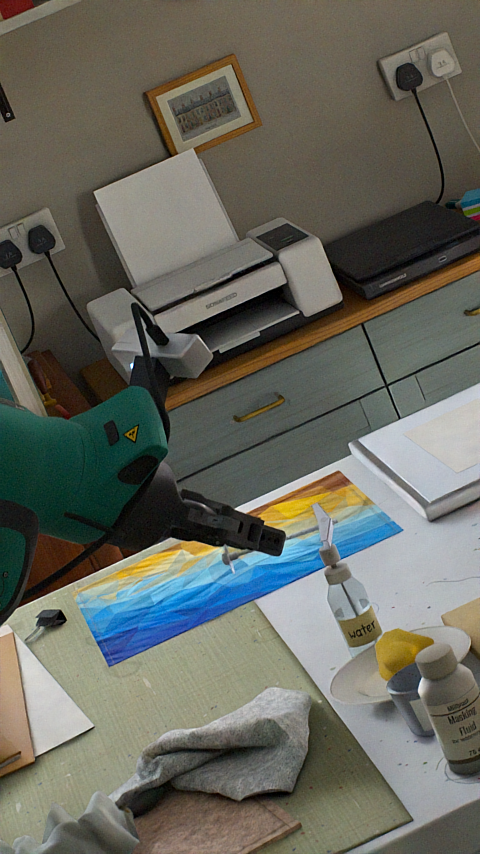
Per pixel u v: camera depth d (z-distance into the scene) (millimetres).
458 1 4752
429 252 4393
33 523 1761
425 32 4751
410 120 4782
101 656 2602
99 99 4643
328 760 2140
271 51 4694
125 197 4588
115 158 4674
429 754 2075
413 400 4406
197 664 2473
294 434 4372
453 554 2482
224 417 4336
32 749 2421
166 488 1848
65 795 2294
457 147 4815
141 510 1832
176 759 2184
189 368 1840
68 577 4081
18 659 2688
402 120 4779
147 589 2741
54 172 4654
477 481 2597
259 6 4670
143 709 2417
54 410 4189
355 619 2291
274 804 2090
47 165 4649
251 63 4691
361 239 4623
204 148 4686
